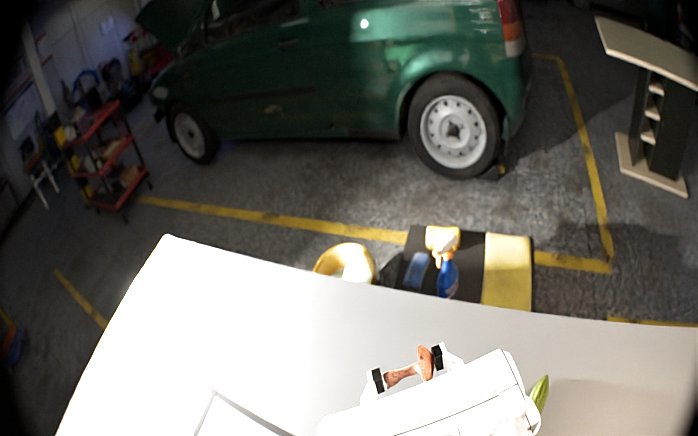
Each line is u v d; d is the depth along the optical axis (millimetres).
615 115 2241
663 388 422
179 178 3073
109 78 7407
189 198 2774
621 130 2104
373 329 721
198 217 2550
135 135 4531
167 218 2672
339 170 2484
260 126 2538
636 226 1535
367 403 318
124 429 645
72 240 3044
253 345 756
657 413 401
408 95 2183
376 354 682
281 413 637
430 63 1735
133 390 721
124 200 2772
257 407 653
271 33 1990
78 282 2460
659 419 391
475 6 1490
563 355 565
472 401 275
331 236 2076
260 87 2256
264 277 885
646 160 1779
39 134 5683
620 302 1306
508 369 283
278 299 828
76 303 2267
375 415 295
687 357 425
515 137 2302
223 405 667
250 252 2149
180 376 732
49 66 5588
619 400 460
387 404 301
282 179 2582
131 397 707
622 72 2700
